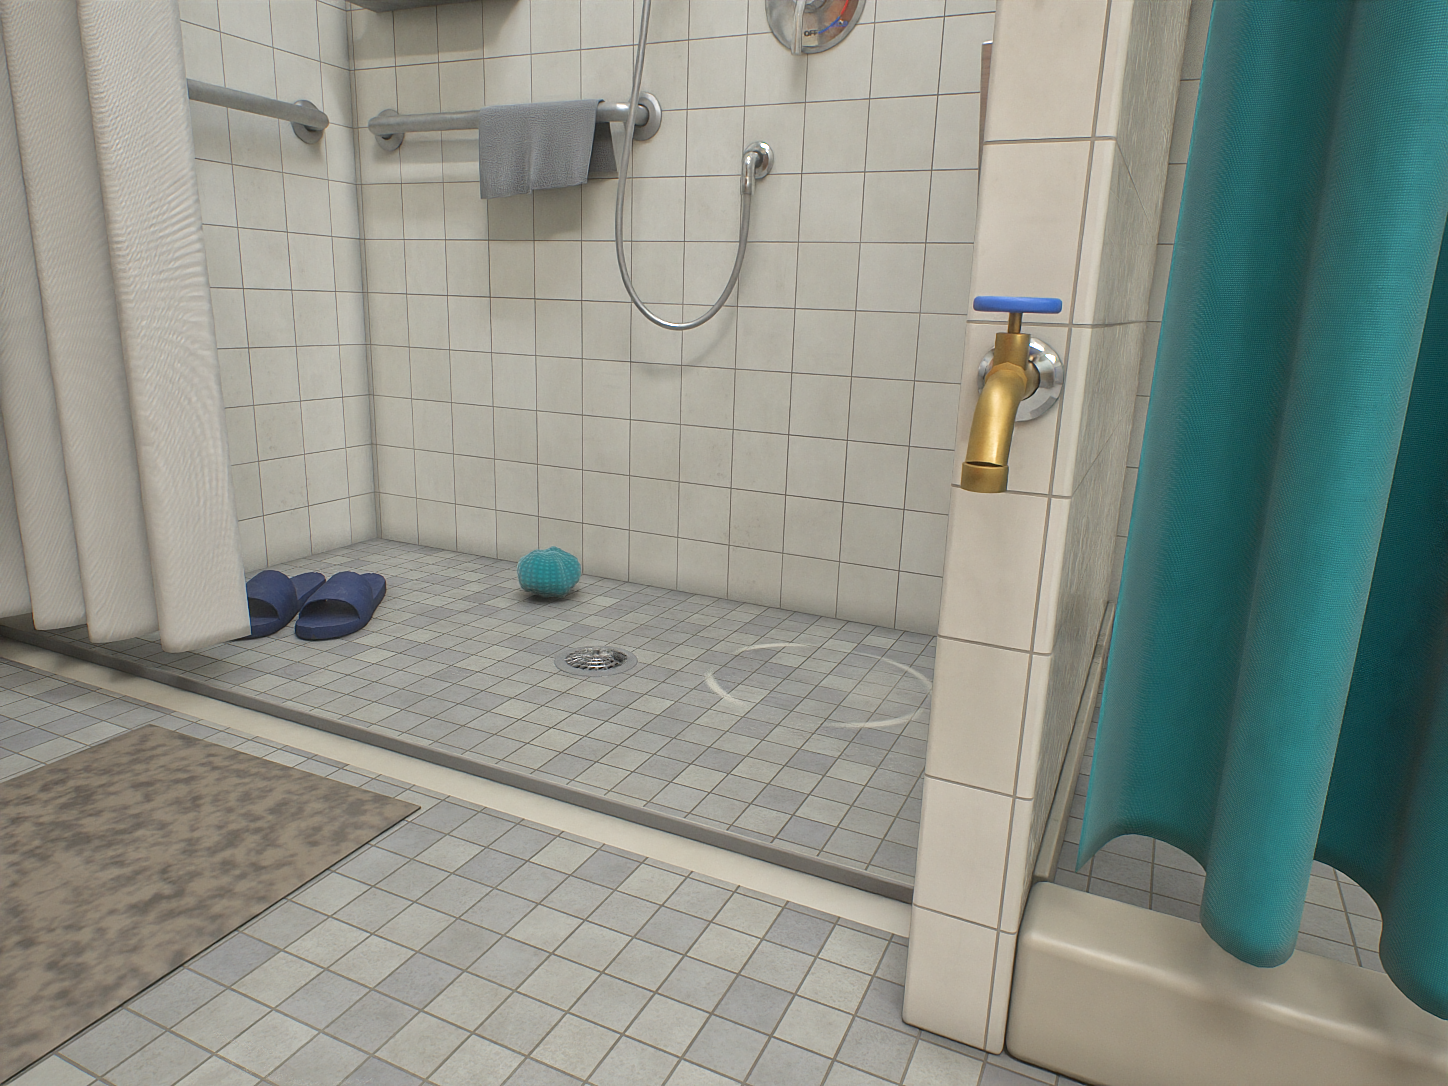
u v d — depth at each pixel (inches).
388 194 78.14
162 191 44.61
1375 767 26.38
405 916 34.56
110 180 43.13
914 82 58.94
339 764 45.41
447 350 78.87
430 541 84.08
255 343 72.68
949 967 28.99
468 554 82.13
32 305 48.31
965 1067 28.57
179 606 48.68
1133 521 24.77
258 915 34.35
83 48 41.83
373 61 76.03
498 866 37.76
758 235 65.30
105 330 47.43
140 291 44.66
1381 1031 24.44
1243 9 23.77
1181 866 35.56
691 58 64.74
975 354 24.91
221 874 36.13
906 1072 28.31
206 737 47.66
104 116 42.45
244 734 48.11
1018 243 23.90
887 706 53.86
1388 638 25.90
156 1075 27.30
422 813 41.40
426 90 74.45
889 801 43.52
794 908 35.78
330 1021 29.51
